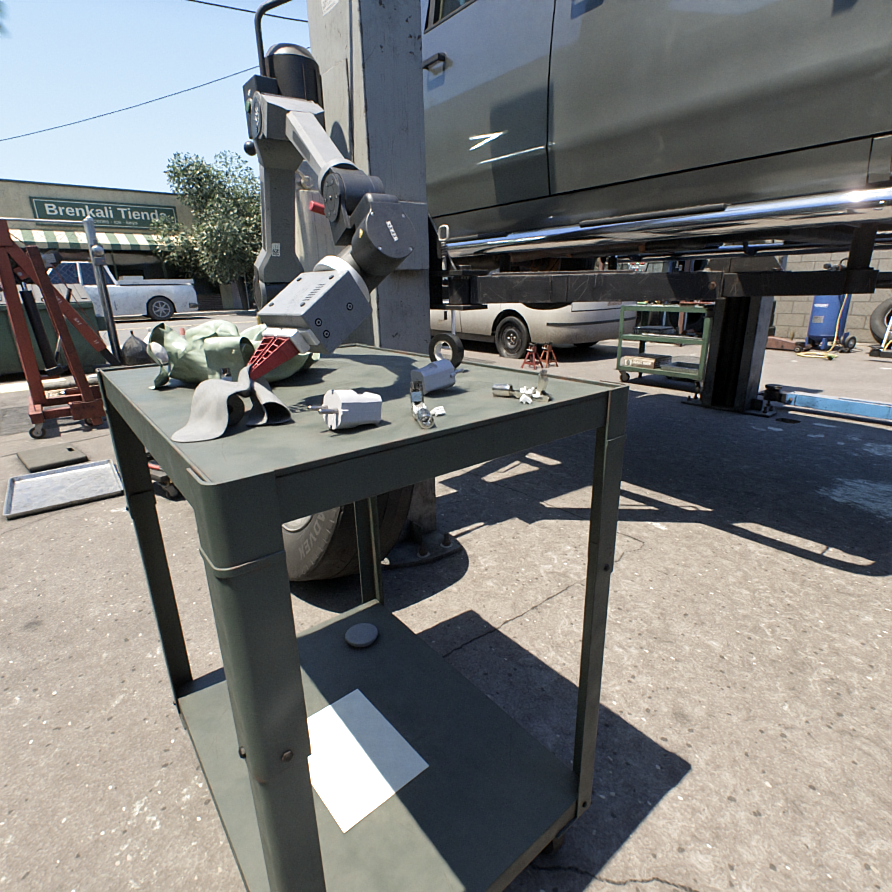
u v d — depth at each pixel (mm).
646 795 995
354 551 1482
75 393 4126
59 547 2011
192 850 914
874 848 895
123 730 1167
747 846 902
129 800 1006
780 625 1473
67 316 3718
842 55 1220
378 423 493
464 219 2393
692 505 2268
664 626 1479
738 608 1553
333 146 650
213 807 989
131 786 1034
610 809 970
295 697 416
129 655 1407
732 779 1023
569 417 573
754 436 3239
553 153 1903
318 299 517
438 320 7893
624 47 1613
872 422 3494
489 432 497
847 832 921
